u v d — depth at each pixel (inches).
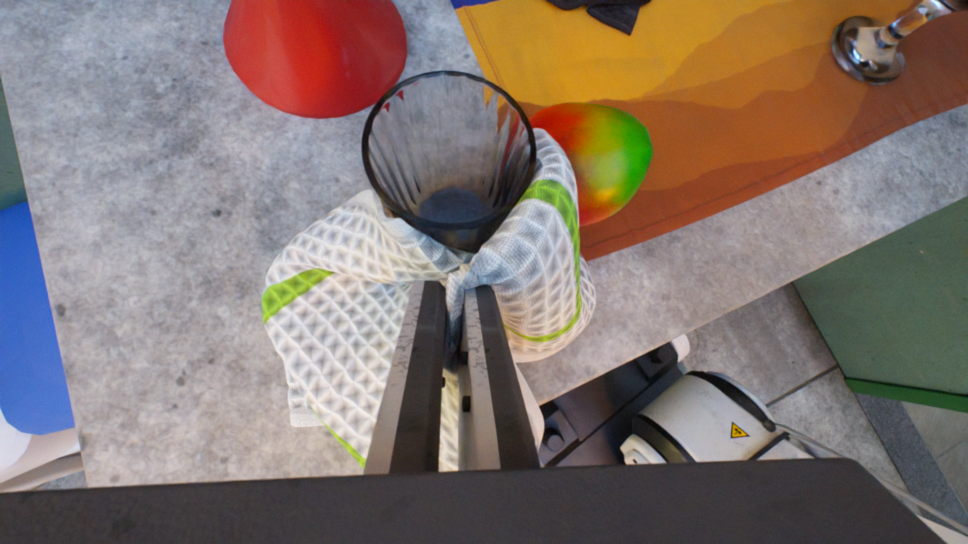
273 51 7.64
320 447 7.22
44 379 16.55
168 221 7.78
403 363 2.22
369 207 5.82
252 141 8.40
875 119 10.94
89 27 8.49
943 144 11.14
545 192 4.30
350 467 7.21
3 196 19.20
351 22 7.86
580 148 6.04
